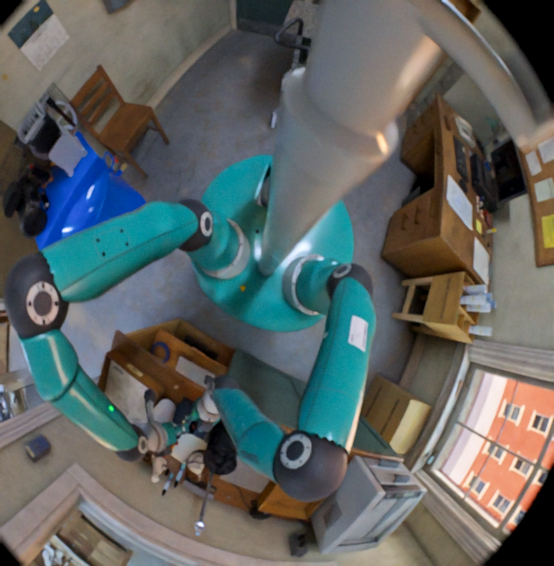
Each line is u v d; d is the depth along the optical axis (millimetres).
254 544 488
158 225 299
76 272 176
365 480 510
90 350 1521
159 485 608
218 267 526
